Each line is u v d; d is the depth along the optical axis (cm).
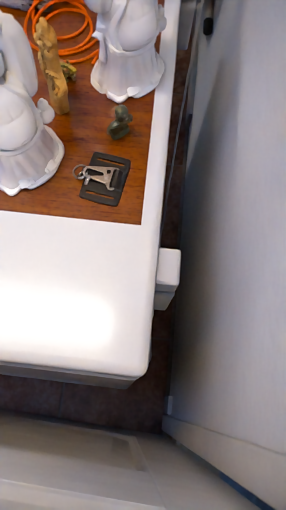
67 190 63.5
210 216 94.9
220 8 114.9
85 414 132.5
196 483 52.6
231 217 73.6
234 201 72.7
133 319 57.3
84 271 59.5
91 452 68.6
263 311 50.8
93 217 62.0
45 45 54.9
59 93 59.5
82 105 68.4
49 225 61.8
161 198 63.8
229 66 91.6
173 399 123.7
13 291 58.6
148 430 130.9
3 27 44.8
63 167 64.7
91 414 132.5
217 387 70.2
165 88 69.6
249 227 61.2
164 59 71.4
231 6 97.5
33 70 50.4
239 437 54.9
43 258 60.1
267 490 38.5
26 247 60.7
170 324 141.5
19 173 60.6
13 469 43.4
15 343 56.3
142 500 38.9
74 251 60.5
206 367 81.1
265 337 49.1
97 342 56.3
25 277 59.3
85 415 132.4
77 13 74.6
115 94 67.9
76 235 61.2
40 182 63.0
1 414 110.7
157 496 41.6
